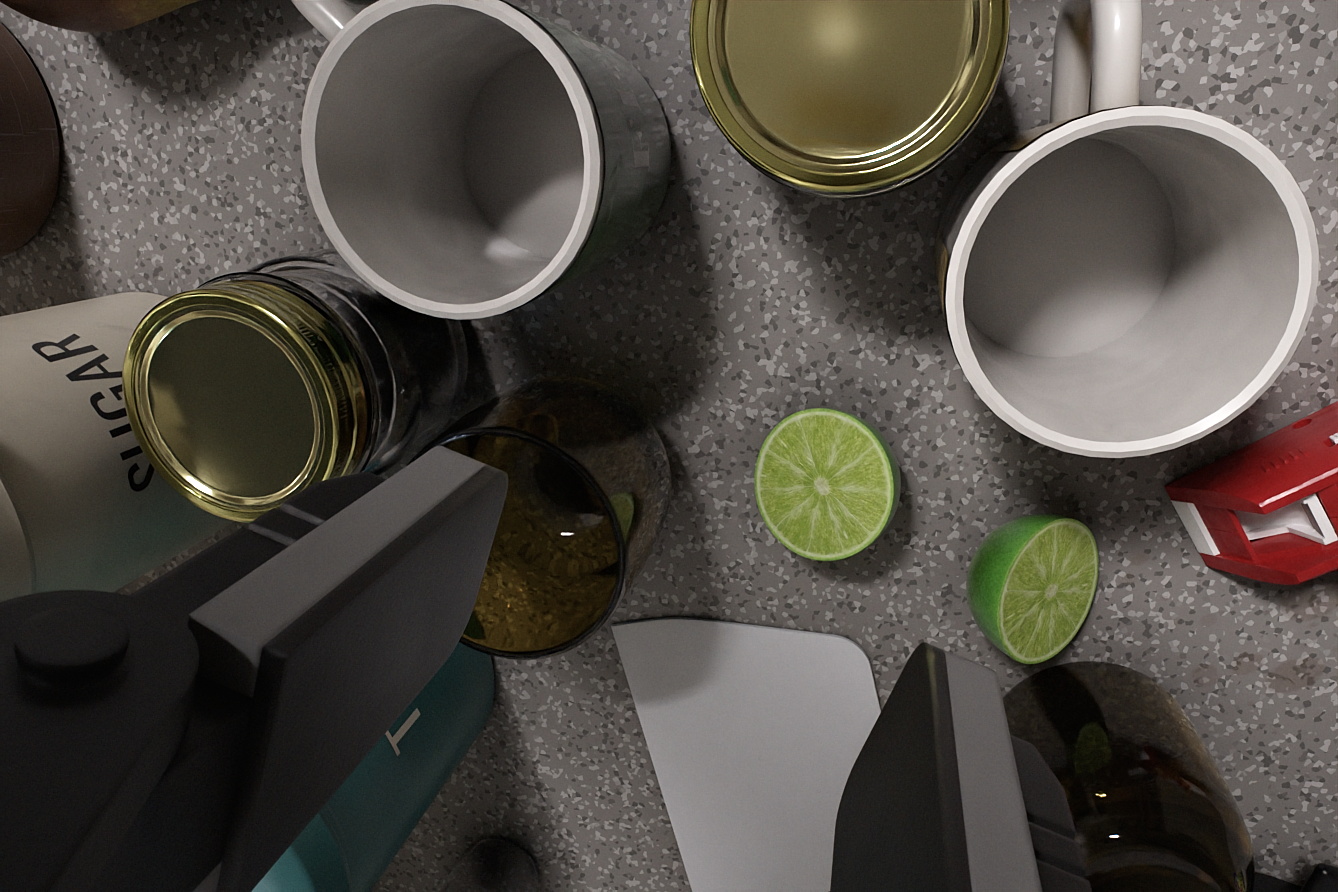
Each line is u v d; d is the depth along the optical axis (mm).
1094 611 338
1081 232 293
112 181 362
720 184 317
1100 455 226
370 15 227
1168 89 282
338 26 242
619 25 308
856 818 83
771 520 325
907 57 208
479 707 382
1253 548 303
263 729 57
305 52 331
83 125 357
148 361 272
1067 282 298
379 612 68
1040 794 75
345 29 230
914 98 211
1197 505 310
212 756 54
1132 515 324
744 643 368
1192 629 333
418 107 285
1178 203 276
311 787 68
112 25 303
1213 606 329
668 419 347
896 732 82
